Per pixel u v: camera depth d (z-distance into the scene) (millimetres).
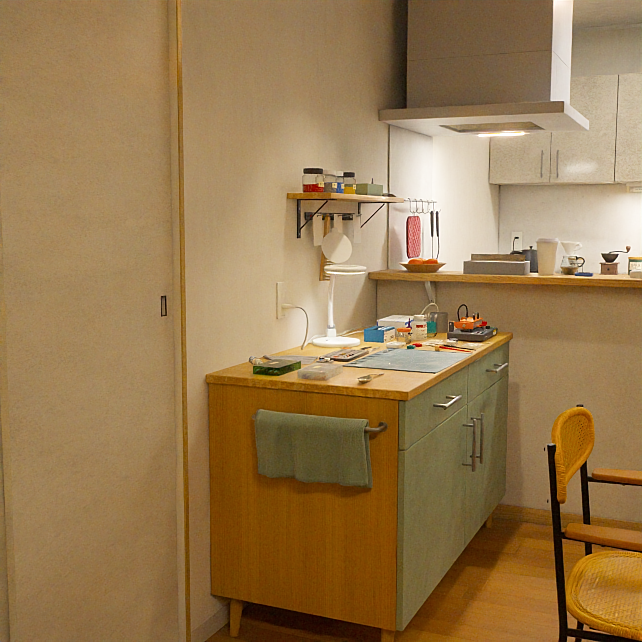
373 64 3555
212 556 2533
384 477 2289
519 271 3411
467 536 2928
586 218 5550
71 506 1999
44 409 1901
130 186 2144
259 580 2477
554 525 1731
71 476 1994
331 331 3090
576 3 4825
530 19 3475
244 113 2603
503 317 3502
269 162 2765
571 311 3392
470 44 3581
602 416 3385
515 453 3538
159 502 2326
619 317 3323
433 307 3615
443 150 4531
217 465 2495
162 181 2267
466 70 3598
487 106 3442
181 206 2307
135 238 2173
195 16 2336
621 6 4890
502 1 3512
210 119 2430
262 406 2416
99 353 2065
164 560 2361
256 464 2442
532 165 5344
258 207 2712
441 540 2630
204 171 2414
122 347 2145
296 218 2964
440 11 3616
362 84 3456
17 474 1835
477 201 5239
